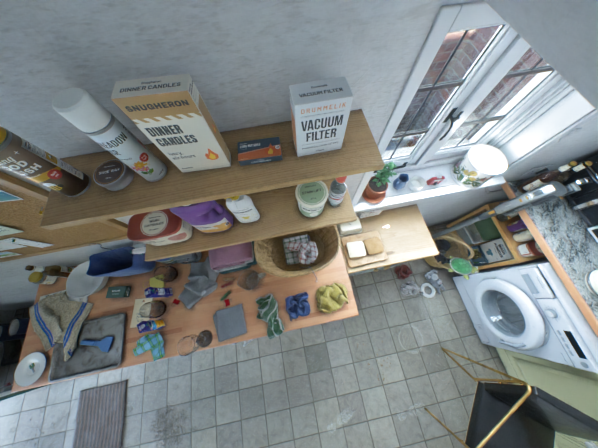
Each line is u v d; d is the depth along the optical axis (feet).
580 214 4.229
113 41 1.154
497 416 4.230
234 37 1.246
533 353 4.648
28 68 1.189
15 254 3.070
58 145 1.668
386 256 4.304
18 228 2.512
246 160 1.659
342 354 6.050
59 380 3.391
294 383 5.813
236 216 2.488
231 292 3.900
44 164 1.379
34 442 5.438
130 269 3.488
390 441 5.331
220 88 1.507
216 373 5.929
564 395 4.374
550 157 3.879
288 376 5.876
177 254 2.556
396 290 6.677
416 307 6.481
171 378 5.905
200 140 1.409
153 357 3.492
